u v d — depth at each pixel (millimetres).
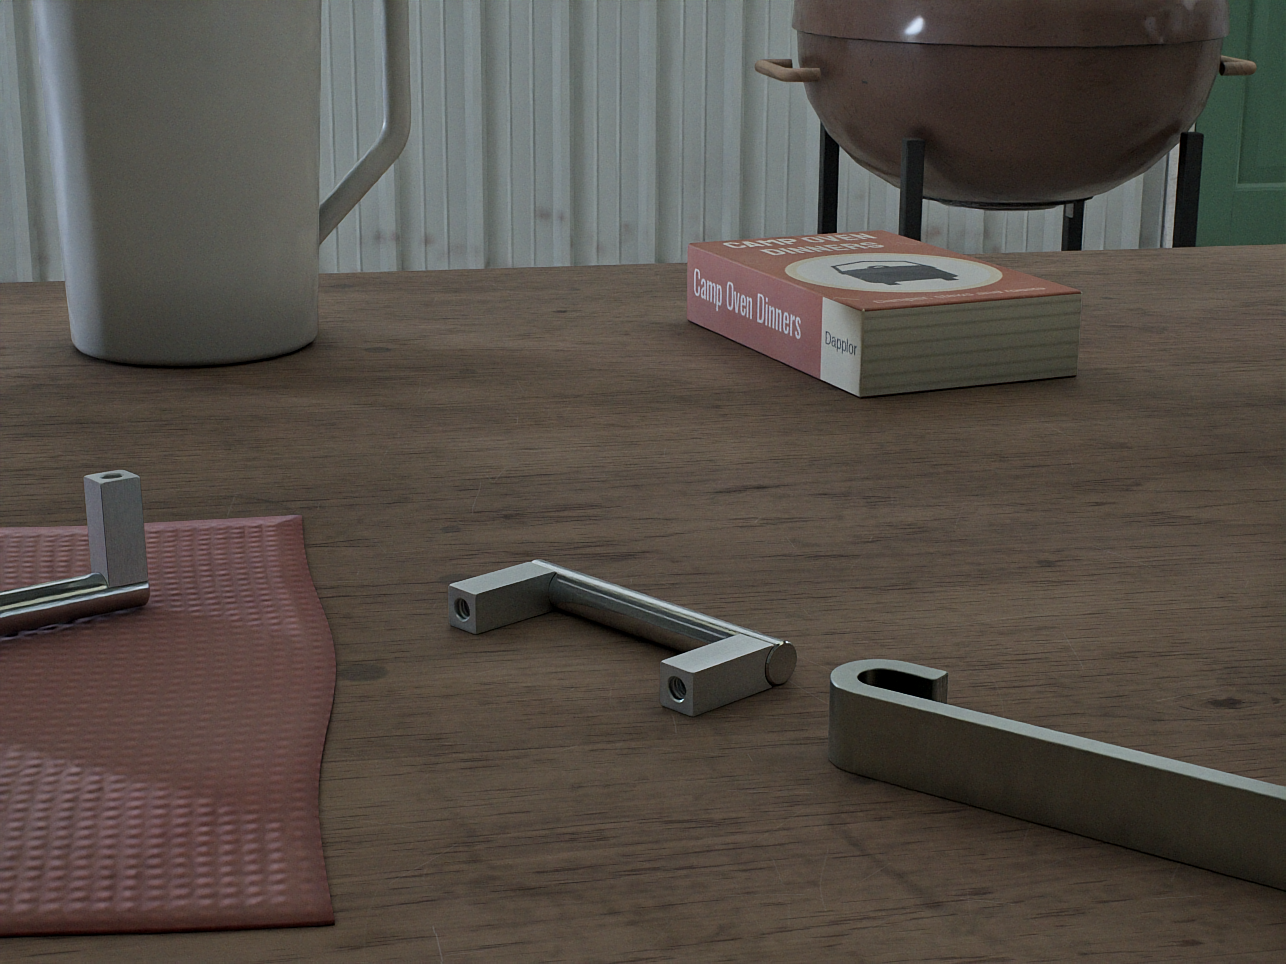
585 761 554
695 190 4853
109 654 624
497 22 4670
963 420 895
